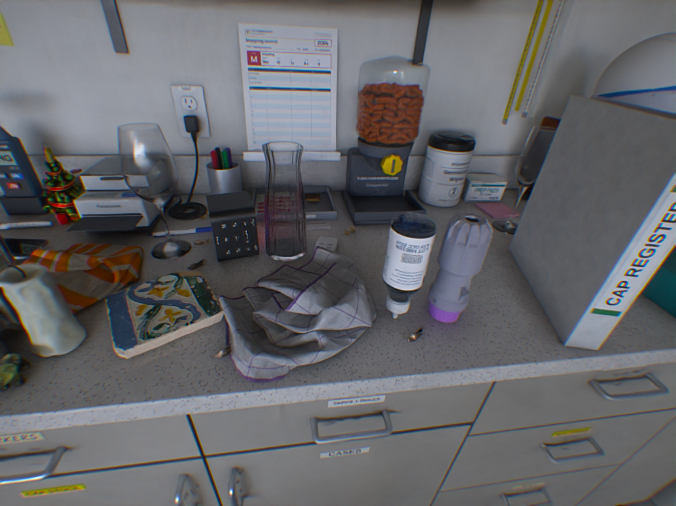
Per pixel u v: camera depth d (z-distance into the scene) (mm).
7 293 350
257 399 378
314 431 453
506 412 546
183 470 501
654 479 875
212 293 485
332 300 458
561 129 525
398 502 703
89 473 469
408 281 411
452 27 734
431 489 688
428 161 803
